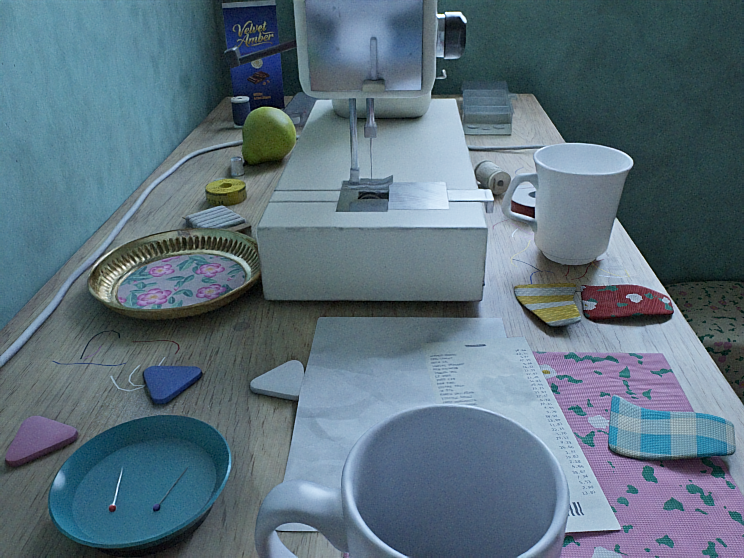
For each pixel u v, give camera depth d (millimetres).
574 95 1226
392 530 295
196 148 918
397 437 275
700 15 1148
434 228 499
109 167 725
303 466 387
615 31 1167
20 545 343
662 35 1166
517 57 1196
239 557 334
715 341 1192
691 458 386
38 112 583
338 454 394
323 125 741
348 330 511
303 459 392
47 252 598
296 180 591
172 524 336
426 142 679
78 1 656
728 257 1382
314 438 407
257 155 834
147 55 833
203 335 511
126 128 771
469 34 1181
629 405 426
